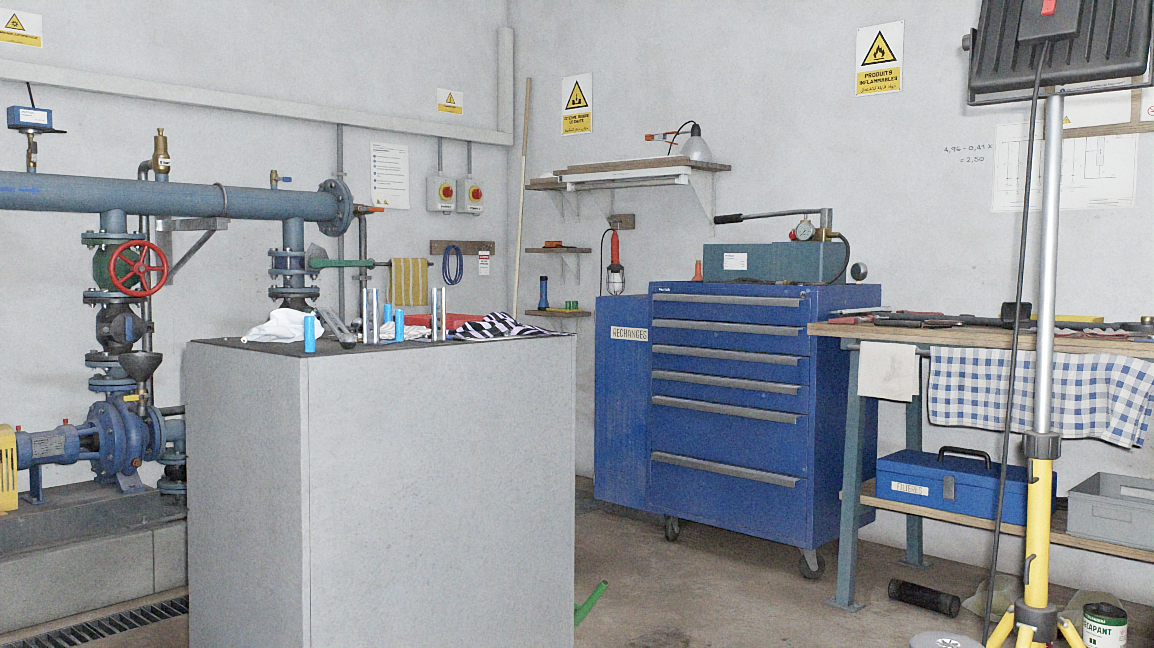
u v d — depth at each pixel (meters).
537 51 4.489
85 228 3.221
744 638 2.537
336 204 3.458
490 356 1.899
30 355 3.114
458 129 4.352
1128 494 2.839
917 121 3.230
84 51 3.192
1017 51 1.384
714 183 3.815
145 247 2.816
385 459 1.717
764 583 2.967
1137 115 2.769
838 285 2.961
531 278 4.587
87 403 3.253
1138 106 2.766
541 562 2.042
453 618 1.860
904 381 2.507
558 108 4.410
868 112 3.351
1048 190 1.375
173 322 3.461
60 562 2.643
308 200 3.372
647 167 3.676
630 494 3.626
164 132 3.404
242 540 1.744
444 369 1.811
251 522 1.717
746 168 3.711
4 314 3.052
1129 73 1.291
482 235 4.574
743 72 3.702
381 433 1.707
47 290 3.142
